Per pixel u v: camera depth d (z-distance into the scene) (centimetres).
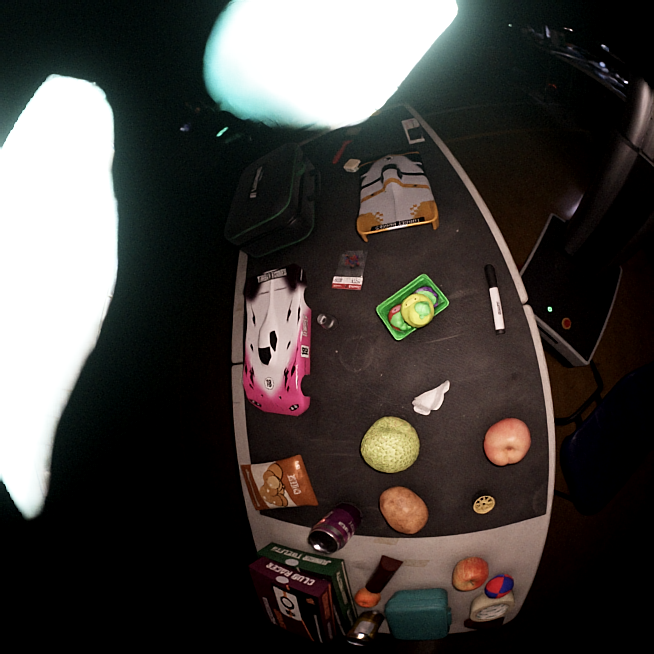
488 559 21.3
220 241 220.7
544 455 25.3
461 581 17.8
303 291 50.2
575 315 62.2
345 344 47.2
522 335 33.4
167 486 168.9
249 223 50.8
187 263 246.2
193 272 230.5
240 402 55.3
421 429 36.6
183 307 220.3
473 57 165.1
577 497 30.3
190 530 139.6
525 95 113.3
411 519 26.7
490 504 25.8
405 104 64.0
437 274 43.1
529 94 114.2
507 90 126.9
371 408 41.4
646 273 53.7
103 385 385.9
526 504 23.3
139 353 262.7
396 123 61.3
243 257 71.1
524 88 118.1
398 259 47.5
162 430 190.2
